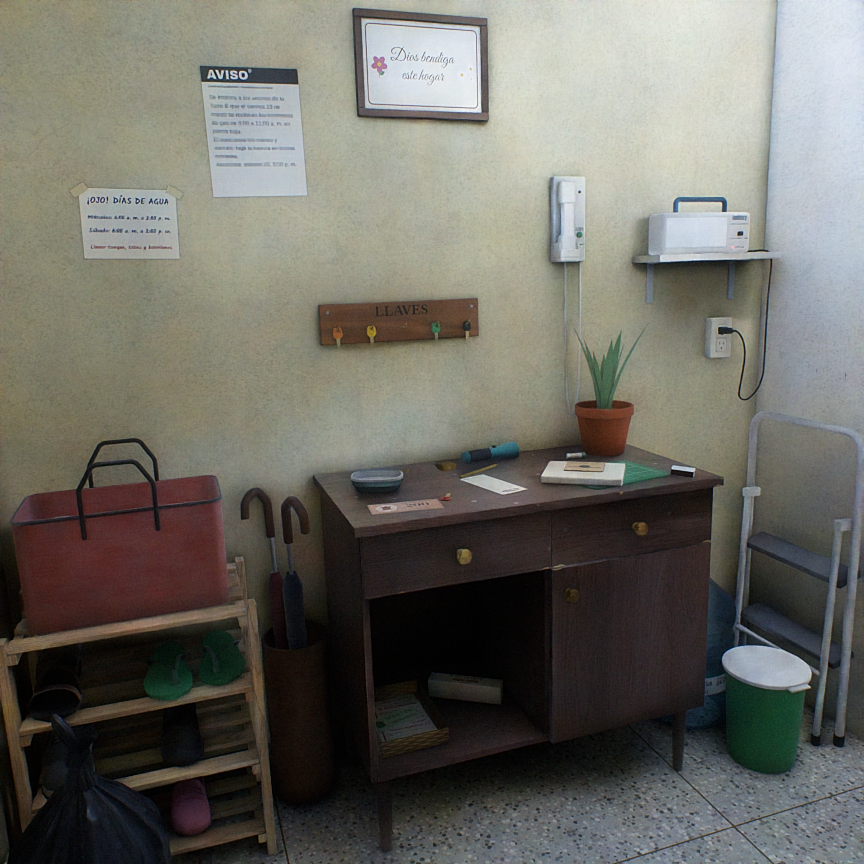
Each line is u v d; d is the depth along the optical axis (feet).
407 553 5.161
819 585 7.139
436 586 5.277
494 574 5.410
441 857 5.624
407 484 5.945
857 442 6.252
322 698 6.162
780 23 6.945
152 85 5.457
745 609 7.714
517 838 5.788
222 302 5.879
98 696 5.373
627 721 6.044
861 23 6.166
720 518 7.843
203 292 5.821
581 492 5.575
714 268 7.274
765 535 7.527
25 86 5.210
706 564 6.018
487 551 5.358
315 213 5.985
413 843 5.772
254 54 5.637
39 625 5.016
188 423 5.958
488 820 5.989
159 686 5.382
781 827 5.811
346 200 6.044
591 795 6.235
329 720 6.284
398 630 6.831
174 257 5.703
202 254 5.770
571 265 6.782
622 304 7.020
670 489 5.714
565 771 6.546
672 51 6.726
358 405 6.378
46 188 5.359
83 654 6.015
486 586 6.764
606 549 5.683
